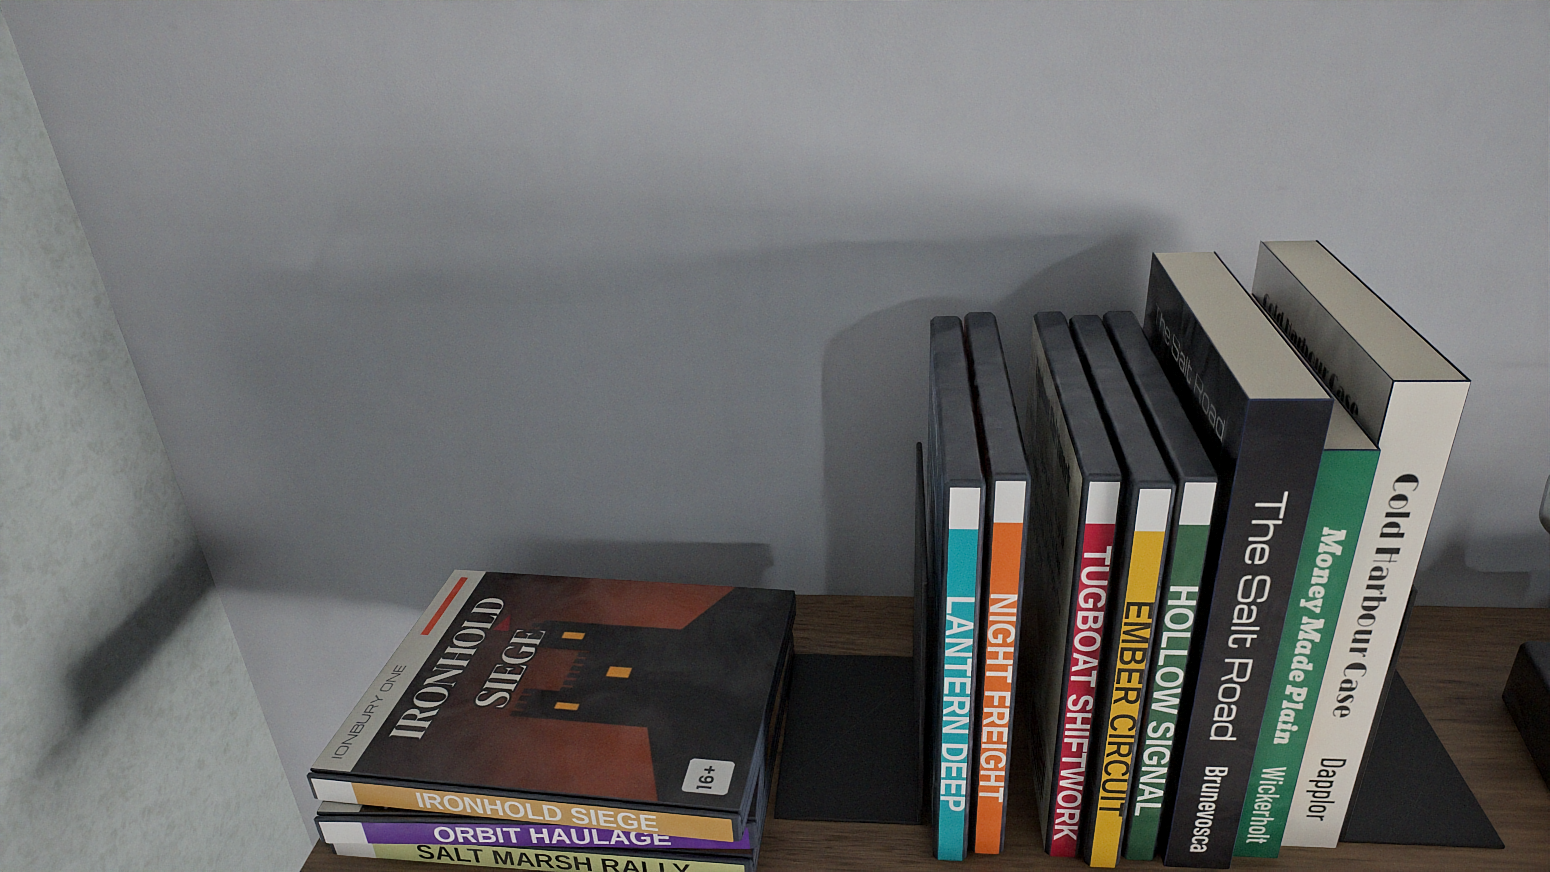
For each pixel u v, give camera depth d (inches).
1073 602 13.72
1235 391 12.50
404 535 22.26
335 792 16.07
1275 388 12.27
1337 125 16.68
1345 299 14.48
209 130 18.43
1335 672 14.34
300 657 24.21
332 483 21.79
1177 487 12.80
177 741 22.18
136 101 18.30
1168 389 14.68
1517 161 16.69
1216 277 15.43
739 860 15.58
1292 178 17.13
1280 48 16.23
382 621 23.46
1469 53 16.02
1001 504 13.07
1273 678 14.19
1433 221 17.25
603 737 16.42
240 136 18.43
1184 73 16.52
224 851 23.75
